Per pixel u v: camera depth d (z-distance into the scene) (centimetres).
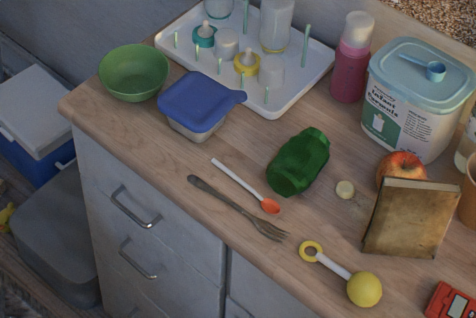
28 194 227.4
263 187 120.0
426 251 108.8
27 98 223.1
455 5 116.5
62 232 199.4
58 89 225.7
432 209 101.8
